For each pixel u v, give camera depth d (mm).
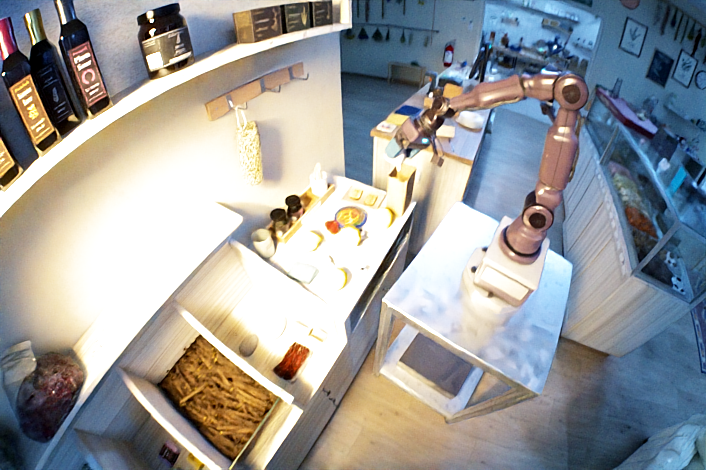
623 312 1066
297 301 841
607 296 1087
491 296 723
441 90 1809
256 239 890
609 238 1249
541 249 681
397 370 1351
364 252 925
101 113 270
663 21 1591
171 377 658
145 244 555
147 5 320
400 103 4169
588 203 1704
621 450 886
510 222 754
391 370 1352
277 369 787
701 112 1912
